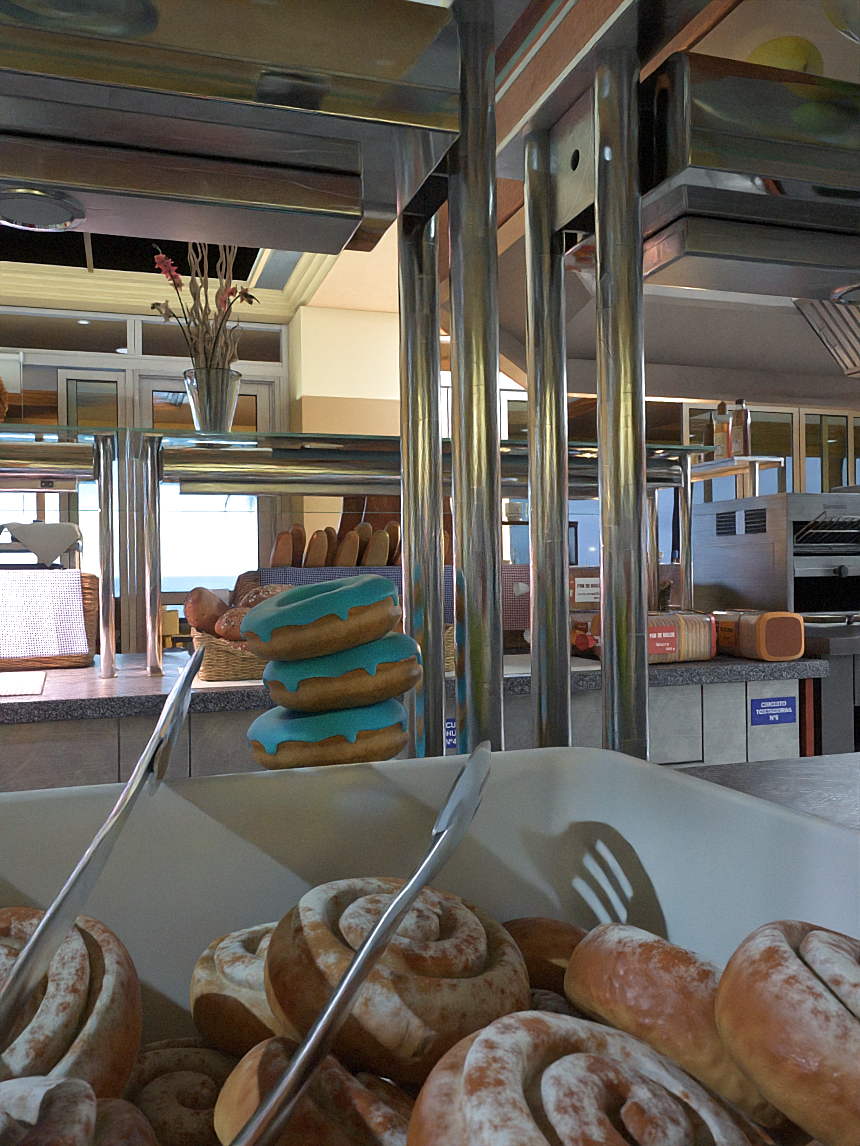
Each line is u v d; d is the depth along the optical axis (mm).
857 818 699
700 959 223
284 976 220
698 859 290
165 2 475
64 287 6038
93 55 464
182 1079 236
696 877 290
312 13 498
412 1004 210
